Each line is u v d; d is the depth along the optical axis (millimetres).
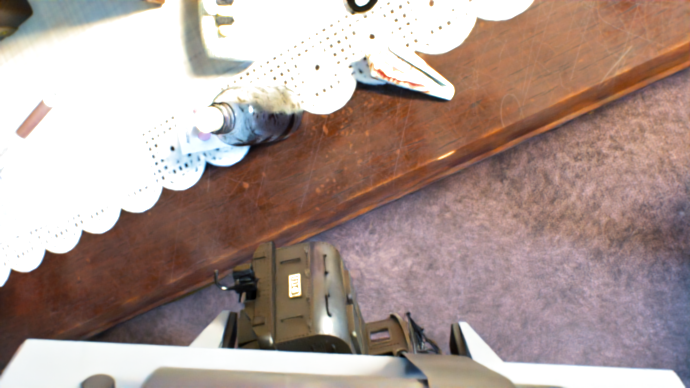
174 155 609
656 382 158
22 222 674
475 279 1346
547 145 1263
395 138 539
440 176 544
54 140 646
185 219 617
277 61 562
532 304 1315
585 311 1283
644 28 468
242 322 206
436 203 1351
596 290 1271
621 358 1273
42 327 693
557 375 158
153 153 616
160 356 156
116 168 626
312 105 559
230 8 518
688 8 457
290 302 195
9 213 678
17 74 649
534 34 493
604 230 1251
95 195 639
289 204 579
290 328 188
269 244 209
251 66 571
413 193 1364
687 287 1217
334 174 561
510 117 507
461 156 529
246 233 597
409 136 535
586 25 480
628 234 1238
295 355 159
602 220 1249
